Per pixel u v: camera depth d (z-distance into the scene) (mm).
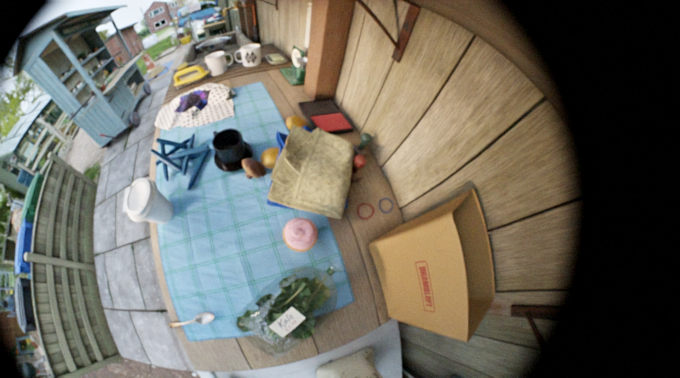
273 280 287
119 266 1123
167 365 812
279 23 478
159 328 957
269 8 443
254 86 503
